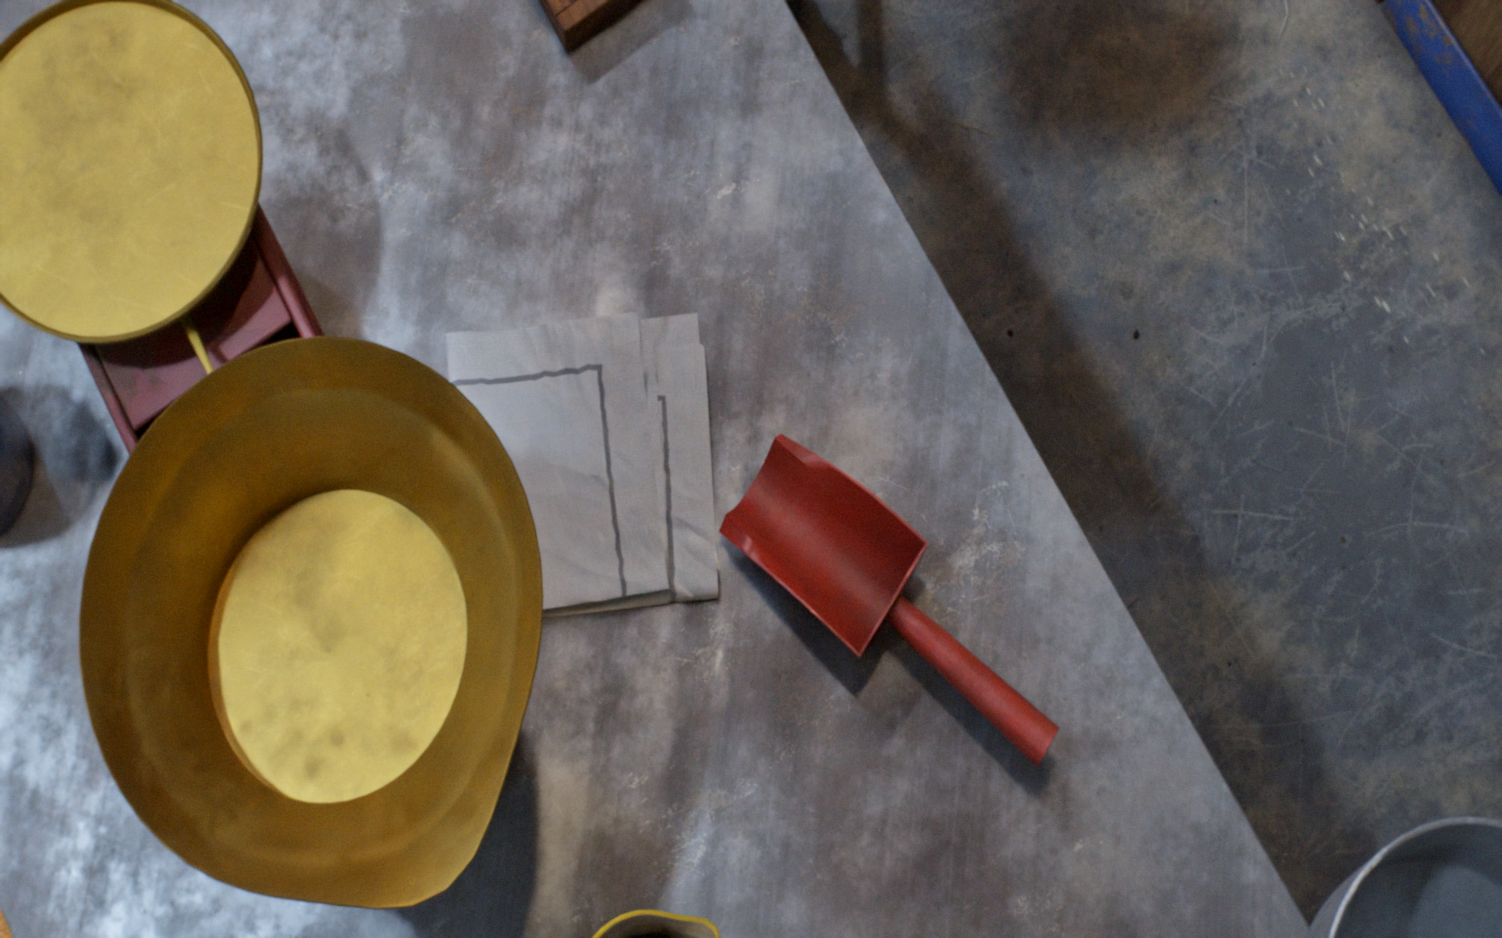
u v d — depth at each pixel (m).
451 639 1.066
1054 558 1.212
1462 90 2.190
